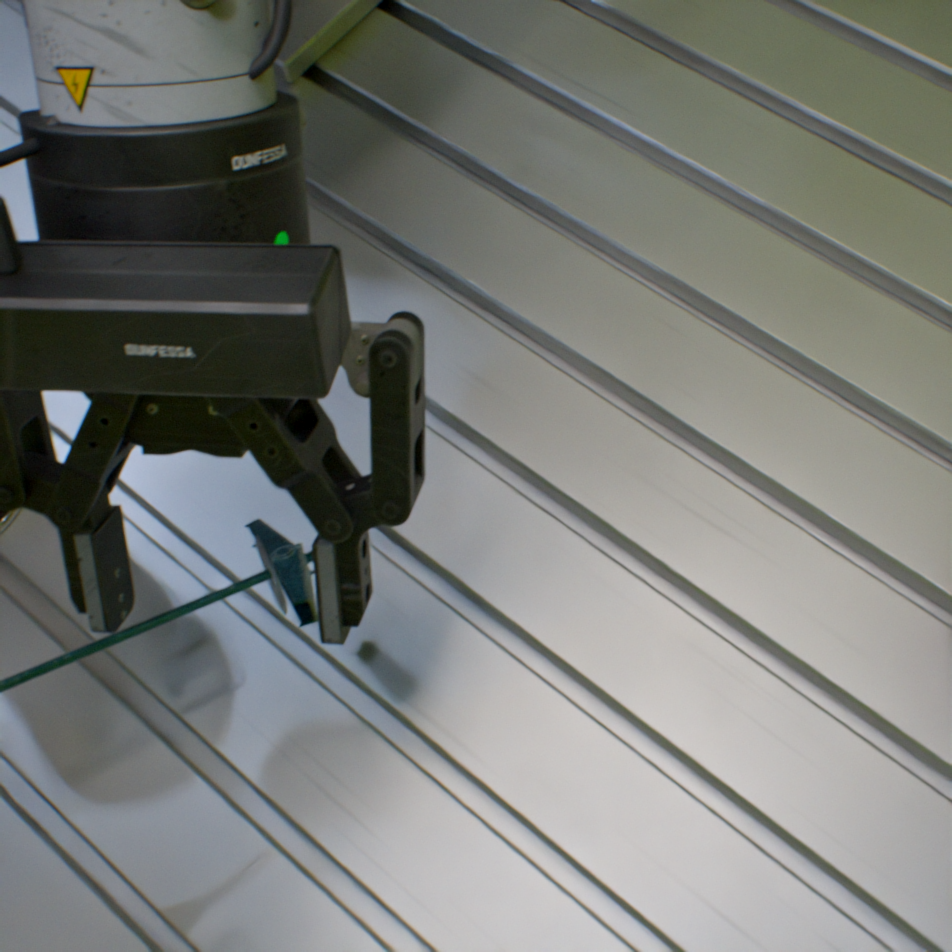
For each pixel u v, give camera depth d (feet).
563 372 1.770
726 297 1.791
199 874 1.528
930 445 1.684
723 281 1.803
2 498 1.359
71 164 1.125
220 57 1.126
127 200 1.126
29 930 1.523
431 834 1.516
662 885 1.460
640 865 1.473
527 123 1.969
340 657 1.626
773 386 1.721
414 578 1.665
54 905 1.533
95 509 1.388
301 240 1.239
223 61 1.129
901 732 1.505
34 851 1.564
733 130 1.916
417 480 1.353
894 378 1.705
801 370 1.764
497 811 1.558
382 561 1.678
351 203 1.942
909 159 1.855
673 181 1.888
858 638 1.558
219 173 1.137
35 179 1.167
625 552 1.685
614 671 1.576
